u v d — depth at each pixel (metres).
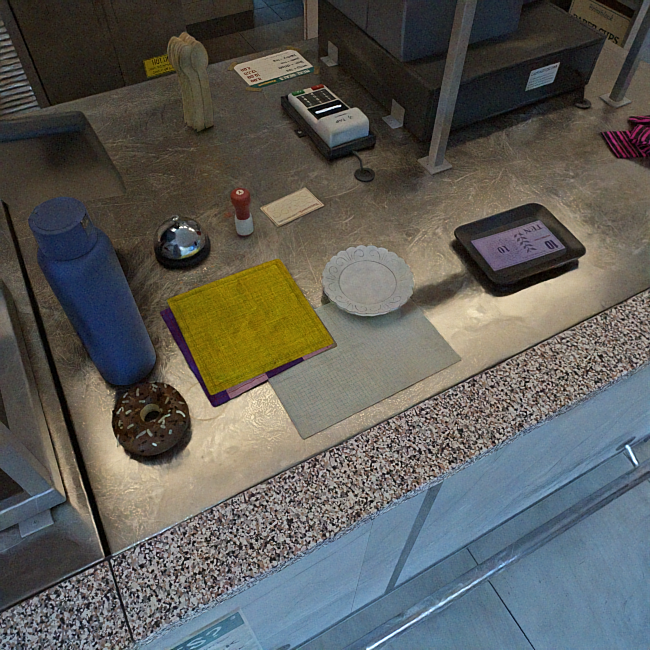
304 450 0.673
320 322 0.782
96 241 0.570
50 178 0.707
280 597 0.821
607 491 1.372
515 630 1.357
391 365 0.744
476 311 0.801
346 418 0.699
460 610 1.384
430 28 0.987
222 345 0.759
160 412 0.671
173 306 0.799
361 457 0.668
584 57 1.084
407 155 1.015
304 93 1.079
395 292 0.795
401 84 1.021
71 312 0.605
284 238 0.887
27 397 0.667
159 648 0.704
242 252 0.869
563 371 0.741
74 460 0.664
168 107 1.104
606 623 1.367
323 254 0.867
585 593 1.407
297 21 3.207
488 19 1.033
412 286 0.793
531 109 1.105
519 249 0.866
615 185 0.968
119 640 0.552
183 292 0.820
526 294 0.820
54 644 0.549
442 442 0.680
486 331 0.780
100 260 0.568
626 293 0.822
